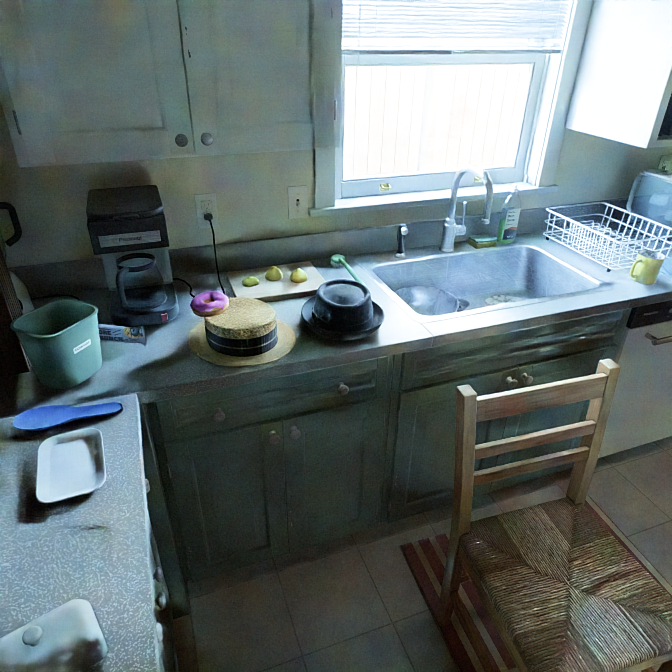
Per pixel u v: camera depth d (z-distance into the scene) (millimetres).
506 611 1285
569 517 1530
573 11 1829
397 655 1627
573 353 1827
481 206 2107
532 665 1185
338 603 1768
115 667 726
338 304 1446
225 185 1716
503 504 2140
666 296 1776
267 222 1828
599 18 1816
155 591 1256
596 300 1702
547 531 1489
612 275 1872
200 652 1625
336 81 1385
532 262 2109
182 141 1278
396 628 1699
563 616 1284
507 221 2056
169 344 1435
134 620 782
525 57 1936
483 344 1633
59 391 1250
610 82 1817
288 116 1374
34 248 1609
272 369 1356
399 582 1837
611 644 1221
